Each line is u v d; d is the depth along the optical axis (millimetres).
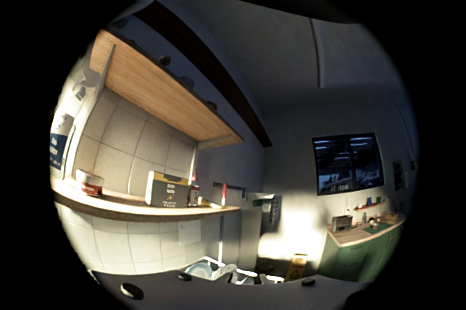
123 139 276
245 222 1099
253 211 1315
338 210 1068
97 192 104
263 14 480
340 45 477
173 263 346
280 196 1572
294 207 1421
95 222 123
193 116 398
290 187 1542
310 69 1038
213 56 551
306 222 1259
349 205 991
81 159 119
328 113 1500
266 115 2100
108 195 153
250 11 463
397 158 515
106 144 214
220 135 538
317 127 1561
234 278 293
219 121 427
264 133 1501
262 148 1849
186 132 522
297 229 1285
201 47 473
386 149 730
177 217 223
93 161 165
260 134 1531
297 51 848
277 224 1451
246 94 1447
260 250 1406
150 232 314
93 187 95
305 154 1564
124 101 261
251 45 906
